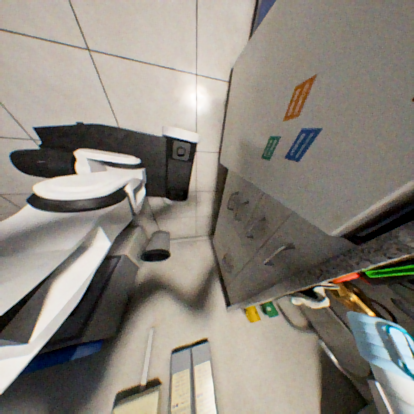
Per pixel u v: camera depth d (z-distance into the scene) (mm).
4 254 132
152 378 619
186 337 757
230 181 741
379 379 178
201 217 1277
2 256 130
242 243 635
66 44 419
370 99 150
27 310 148
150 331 758
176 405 543
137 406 512
